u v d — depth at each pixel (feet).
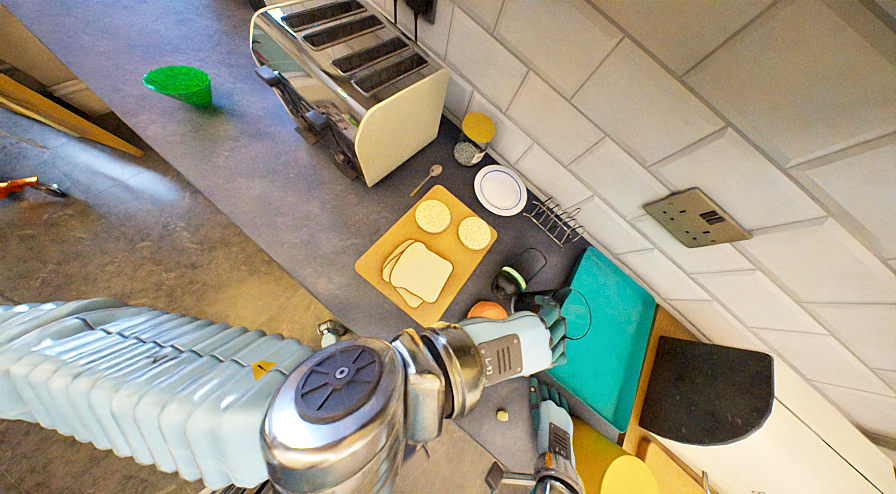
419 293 1.207
